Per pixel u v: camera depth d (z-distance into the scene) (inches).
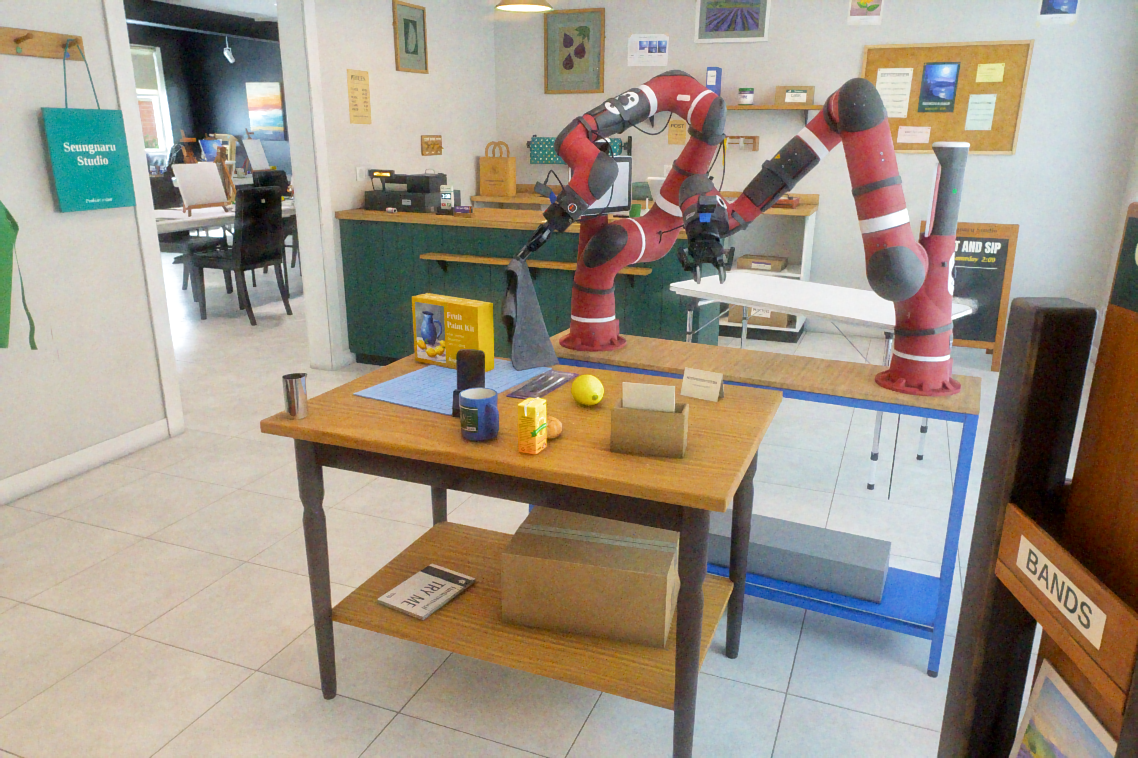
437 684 85.37
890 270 74.82
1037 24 196.89
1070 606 17.46
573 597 76.66
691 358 94.54
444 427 72.03
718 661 89.45
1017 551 19.67
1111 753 18.10
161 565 107.95
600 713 81.37
